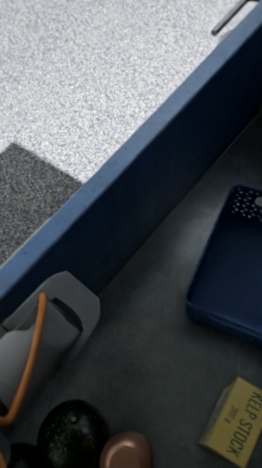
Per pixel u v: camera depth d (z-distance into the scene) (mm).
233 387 642
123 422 785
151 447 766
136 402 797
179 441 767
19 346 433
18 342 437
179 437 769
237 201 893
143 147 648
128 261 917
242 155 1008
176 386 804
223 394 751
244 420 623
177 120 681
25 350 431
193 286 822
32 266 580
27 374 406
